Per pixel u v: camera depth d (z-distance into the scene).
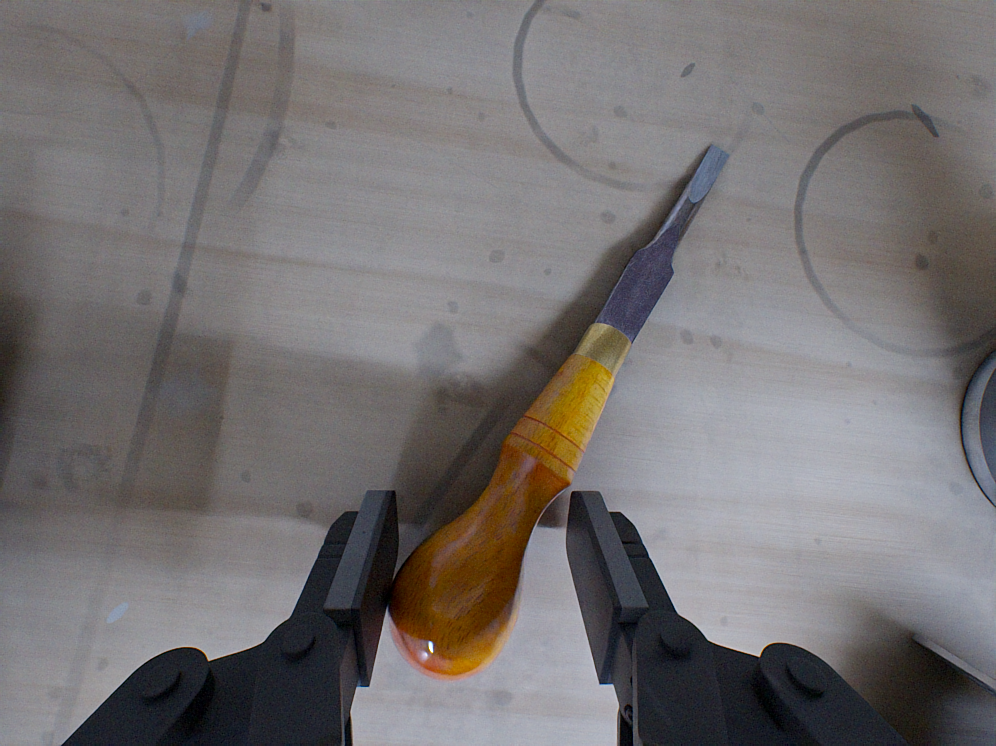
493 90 0.139
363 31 0.138
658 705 0.063
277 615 0.120
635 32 0.145
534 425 0.110
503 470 0.110
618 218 0.138
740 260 0.139
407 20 0.140
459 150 0.137
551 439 0.108
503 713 0.121
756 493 0.132
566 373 0.116
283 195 0.132
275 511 0.123
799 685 0.066
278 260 0.130
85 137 0.129
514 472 0.108
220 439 0.124
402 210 0.133
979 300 0.143
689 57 0.145
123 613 0.118
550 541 0.127
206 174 0.131
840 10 0.150
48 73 0.131
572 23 0.143
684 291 0.137
